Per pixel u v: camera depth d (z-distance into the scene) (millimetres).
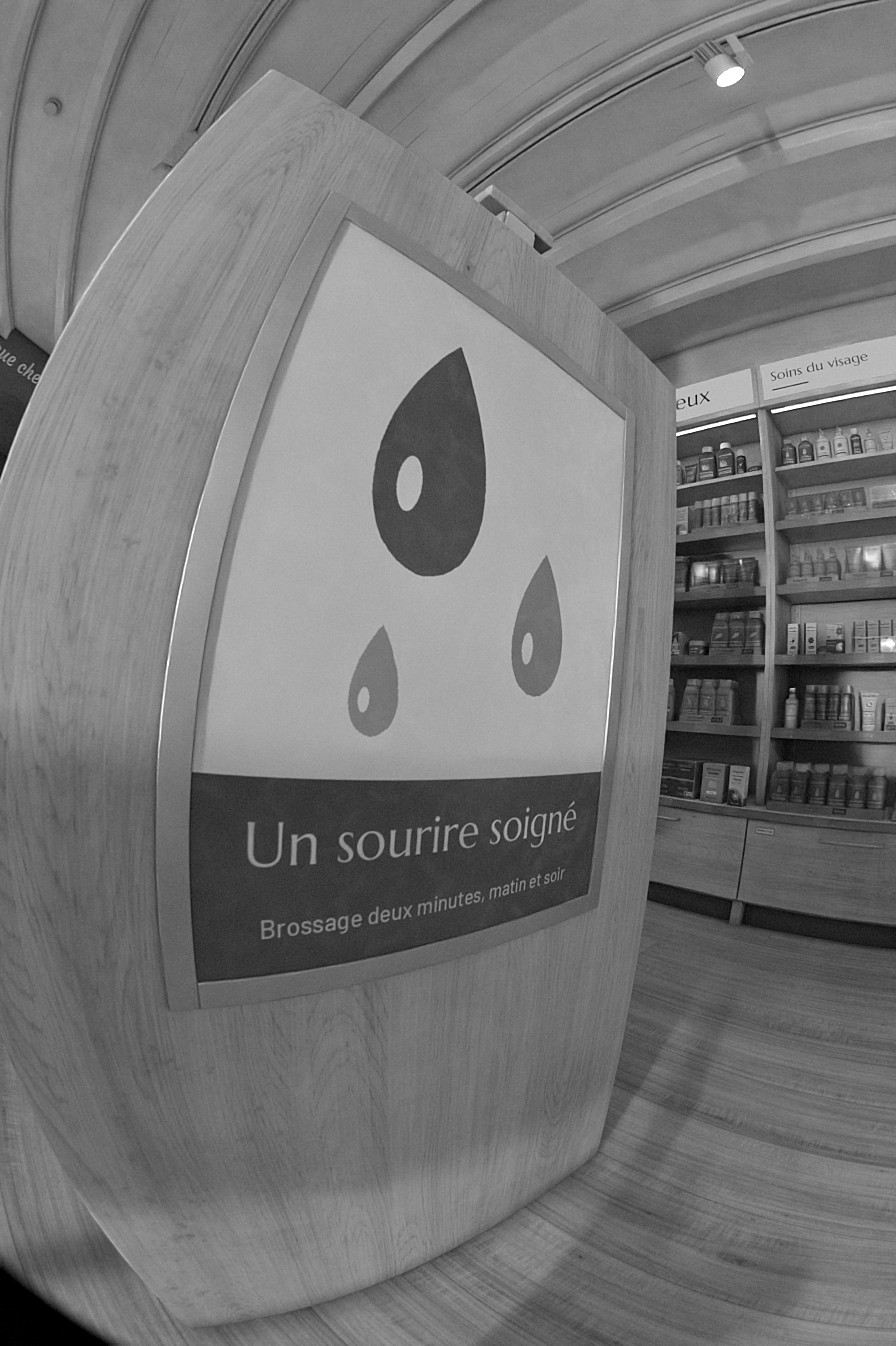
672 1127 587
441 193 407
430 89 1249
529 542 480
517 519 469
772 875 1530
